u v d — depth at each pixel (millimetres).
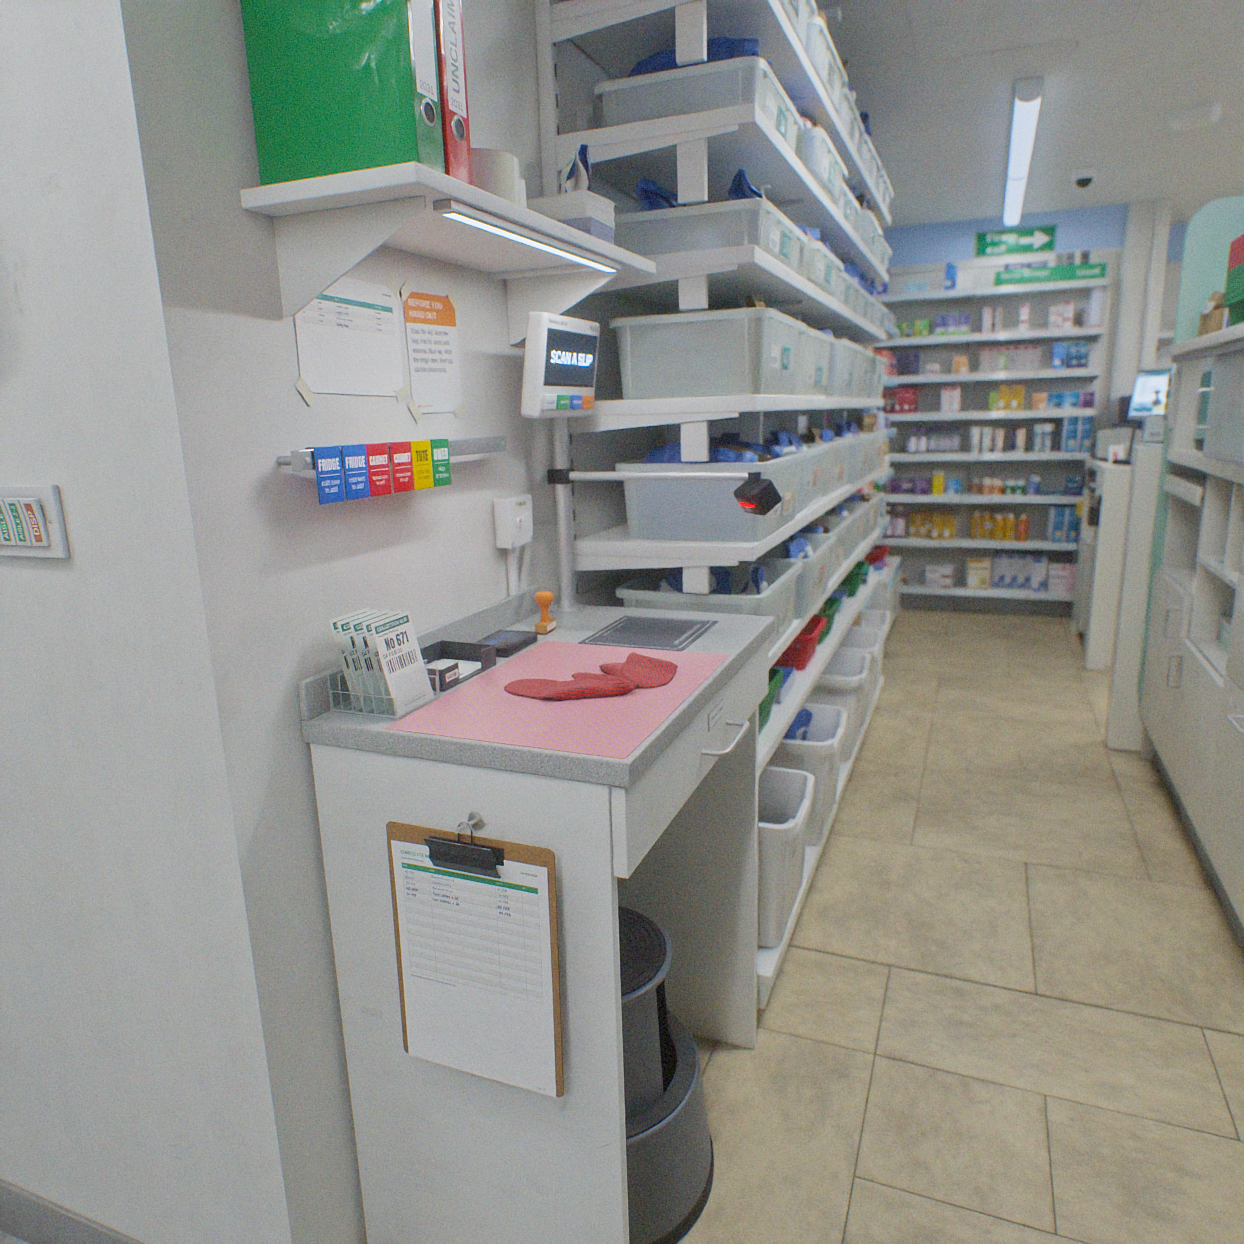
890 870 2454
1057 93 3103
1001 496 5202
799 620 2105
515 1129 1130
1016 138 3395
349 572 1186
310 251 1012
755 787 1656
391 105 898
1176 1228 1373
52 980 1233
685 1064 1455
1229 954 2041
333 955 1201
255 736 1046
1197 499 2497
